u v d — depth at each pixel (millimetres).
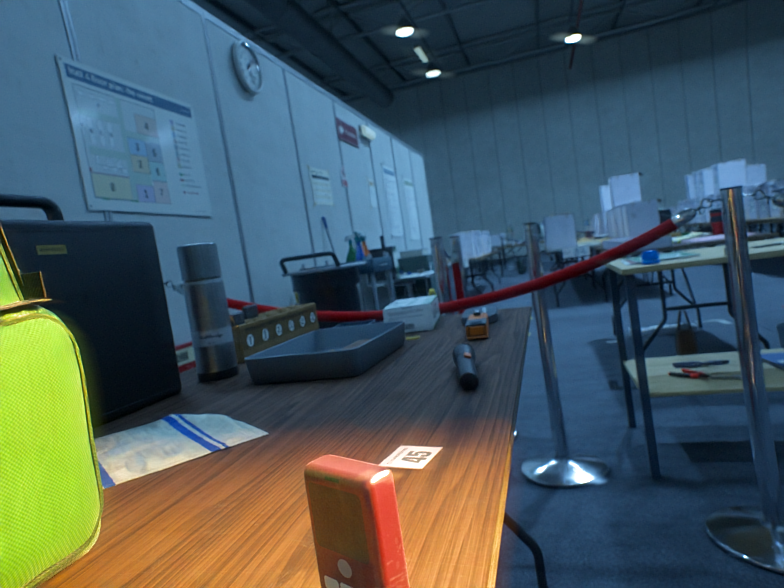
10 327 344
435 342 1149
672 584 1485
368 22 18099
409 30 15950
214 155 3154
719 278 7490
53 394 355
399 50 22534
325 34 16242
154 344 967
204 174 3021
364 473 259
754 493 1890
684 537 1682
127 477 595
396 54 22923
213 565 388
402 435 596
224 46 3425
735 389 1978
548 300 7770
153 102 2698
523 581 1569
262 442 647
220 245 3088
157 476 587
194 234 2876
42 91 2118
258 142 3676
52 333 363
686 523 1754
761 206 6862
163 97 2776
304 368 941
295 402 813
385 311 1351
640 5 21533
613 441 2465
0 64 1985
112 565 413
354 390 832
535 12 20911
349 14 18372
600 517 1849
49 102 2138
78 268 846
